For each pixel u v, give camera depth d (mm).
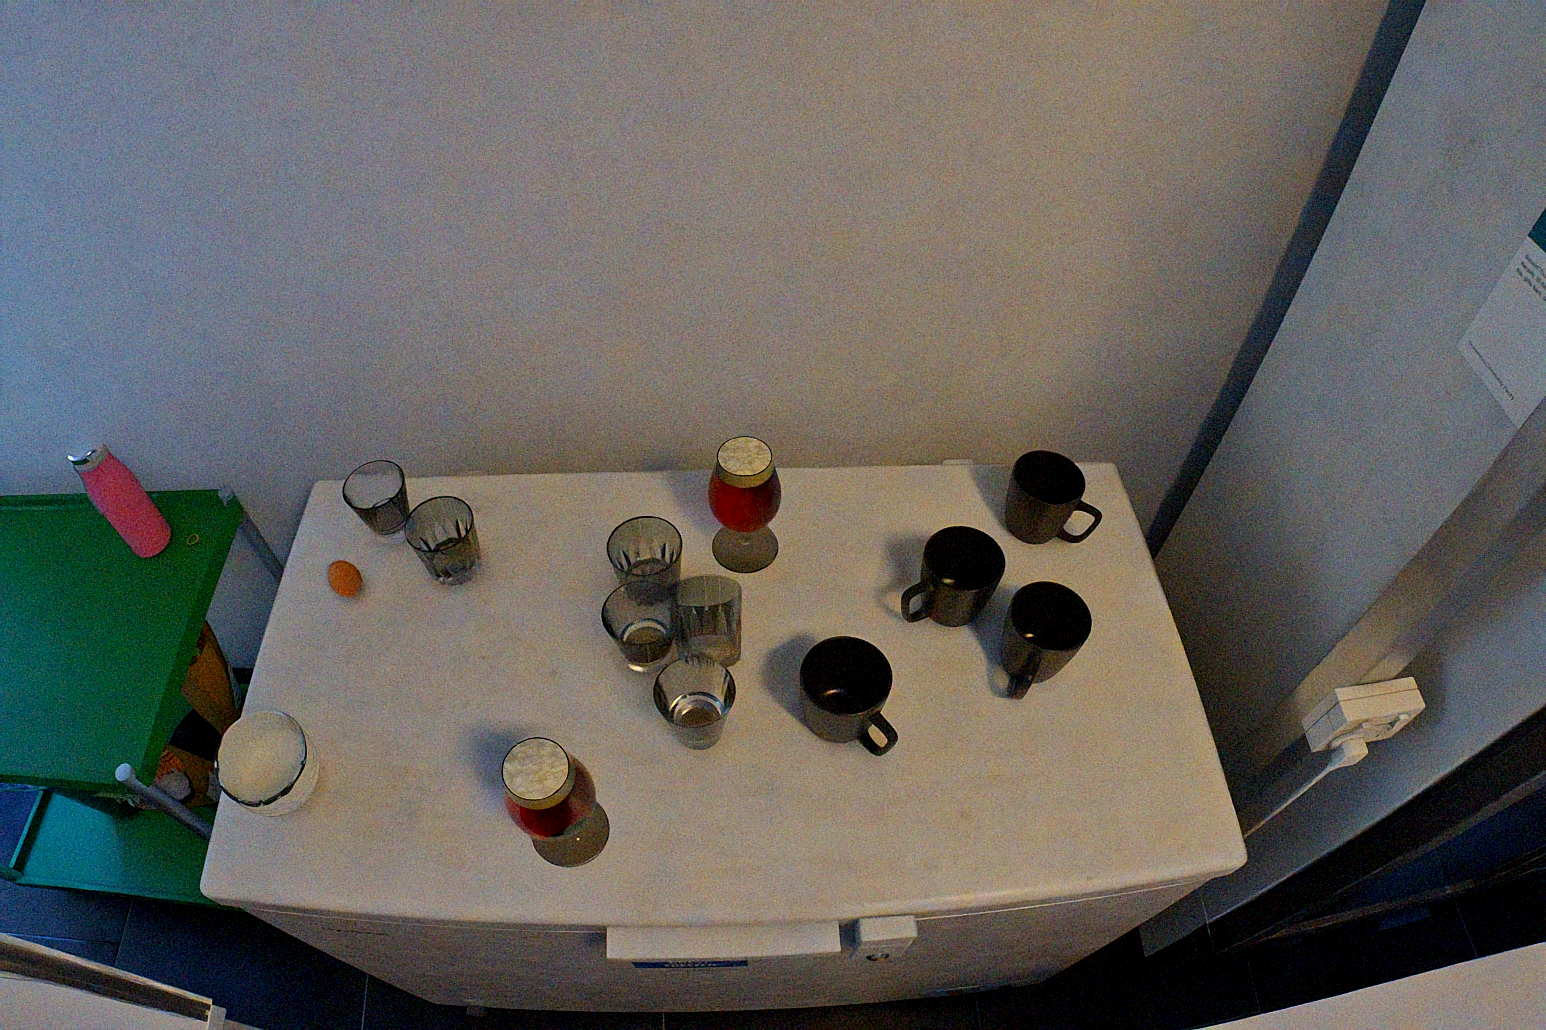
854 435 1336
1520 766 680
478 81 863
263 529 1421
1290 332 1091
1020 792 932
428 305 1091
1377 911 1219
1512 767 690
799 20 842
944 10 838
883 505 1198
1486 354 731
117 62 771
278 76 820
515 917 822
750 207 1019
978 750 966
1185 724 988
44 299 995
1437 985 852
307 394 1189
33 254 938
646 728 971
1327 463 1023
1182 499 1512
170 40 764
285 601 1053
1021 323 1181
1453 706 781
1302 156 973
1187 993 1505
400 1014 1433
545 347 1163
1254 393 1194
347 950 1012
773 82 896
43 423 1173
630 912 833
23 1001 714
